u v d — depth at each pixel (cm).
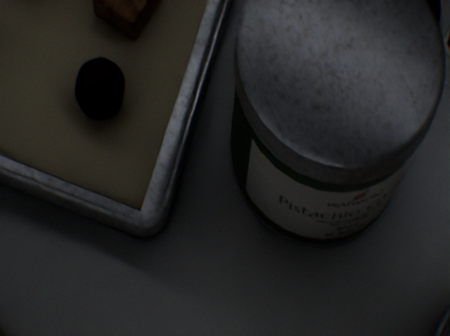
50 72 47.3
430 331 43.8
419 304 44.3
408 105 37.7
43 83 47.1
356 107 37.6
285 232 44.7
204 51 47.9
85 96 44.9
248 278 44.5
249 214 45.6
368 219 43.8
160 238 45.0
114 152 46.0
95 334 43.4
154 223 43.4
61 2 48.7
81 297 43.9
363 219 43.3
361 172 37.5
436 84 38.1
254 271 44.6
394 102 37.7
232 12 49.2
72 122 46.4
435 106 37.9
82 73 45.1
